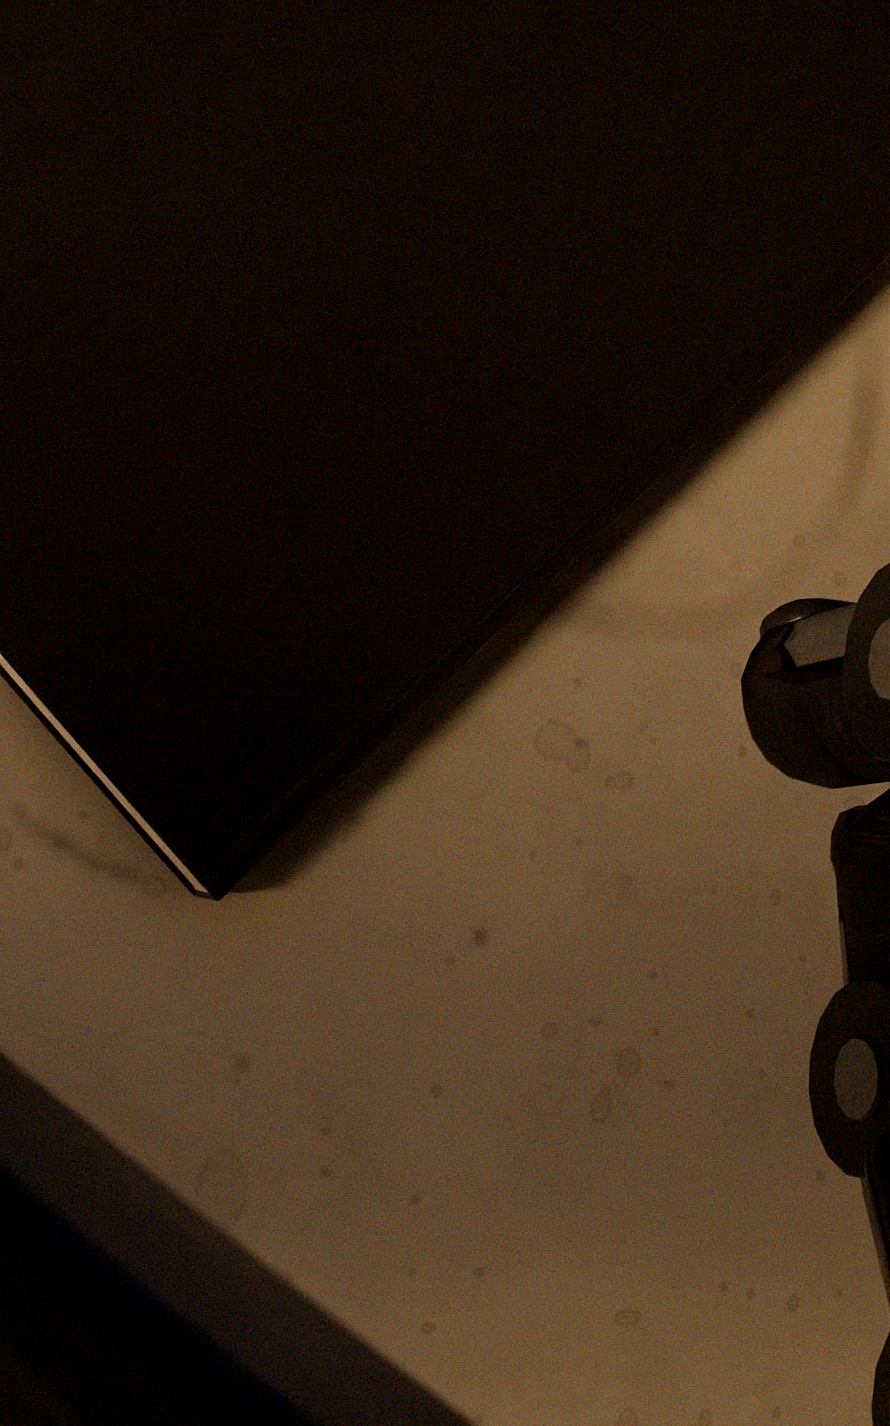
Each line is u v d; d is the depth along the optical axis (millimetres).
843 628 171
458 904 283
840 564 310
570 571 291
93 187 254
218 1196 268
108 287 255
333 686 266
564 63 282
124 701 254
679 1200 296
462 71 275
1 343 249
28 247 251
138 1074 264
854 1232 309
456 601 273
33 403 250
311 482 265
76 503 252
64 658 251
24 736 259
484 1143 284
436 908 282
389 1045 278
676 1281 296
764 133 295
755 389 305
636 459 285
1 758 258
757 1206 302
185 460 258
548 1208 288
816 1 300
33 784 260
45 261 251
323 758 265
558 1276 288
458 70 275
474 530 274
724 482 302
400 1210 278
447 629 272
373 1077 277
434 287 273
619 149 285
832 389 310
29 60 251
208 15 261
